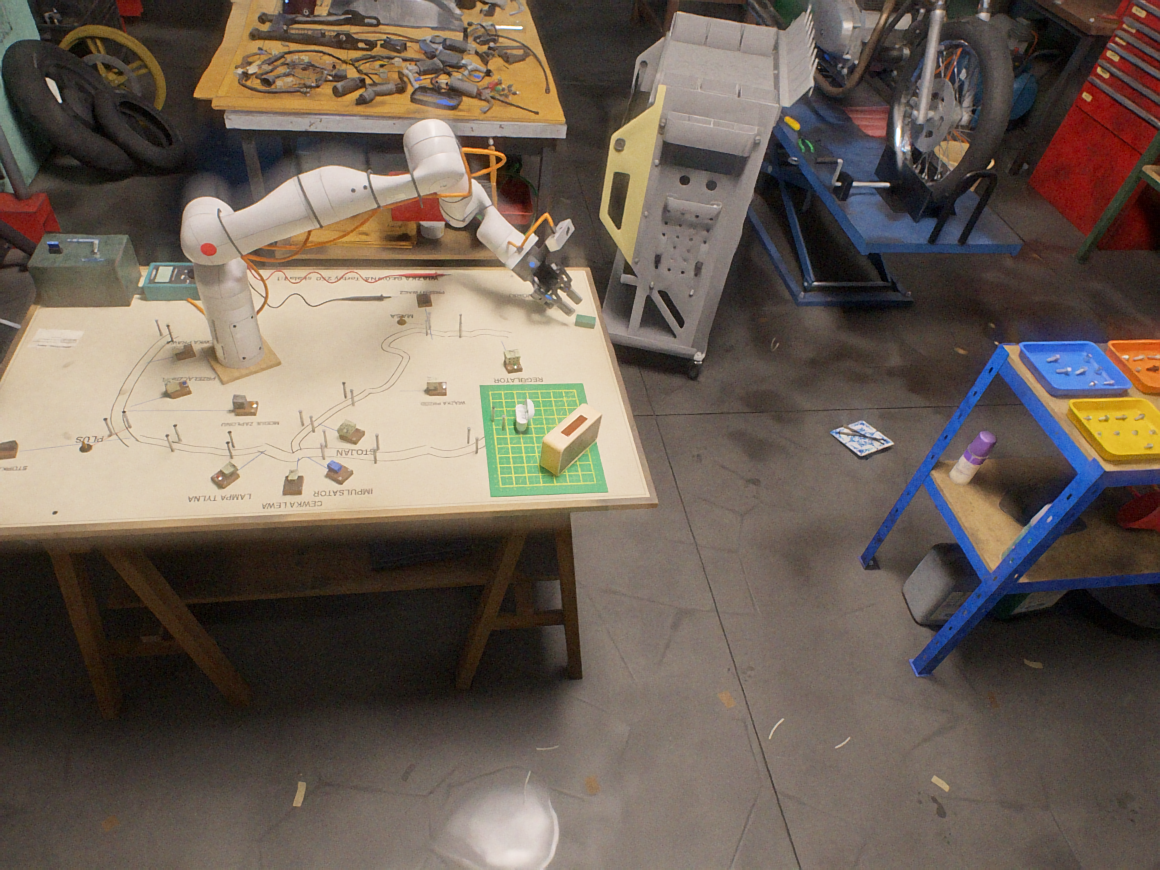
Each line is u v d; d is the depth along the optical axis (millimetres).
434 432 1512
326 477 1409
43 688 1903
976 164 2584
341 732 1898
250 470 1404
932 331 3296
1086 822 1921
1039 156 4639
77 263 1598
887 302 3379
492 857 1738
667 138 2258
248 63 2736
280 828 1739
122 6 4493
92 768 1788
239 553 1862
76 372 1531
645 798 1860
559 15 5519
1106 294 3635
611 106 4547
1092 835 1900
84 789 1756
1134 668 2241
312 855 1708
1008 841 1871
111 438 1424
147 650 1759
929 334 3279
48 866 1646
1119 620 2260
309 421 1500
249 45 2855
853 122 3421
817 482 2627
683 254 2574
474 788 1838
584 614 2190
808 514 2525
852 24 3097
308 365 1608
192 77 4284
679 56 2532
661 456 2641
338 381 1584
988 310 3447
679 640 2162
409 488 1410
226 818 1742
